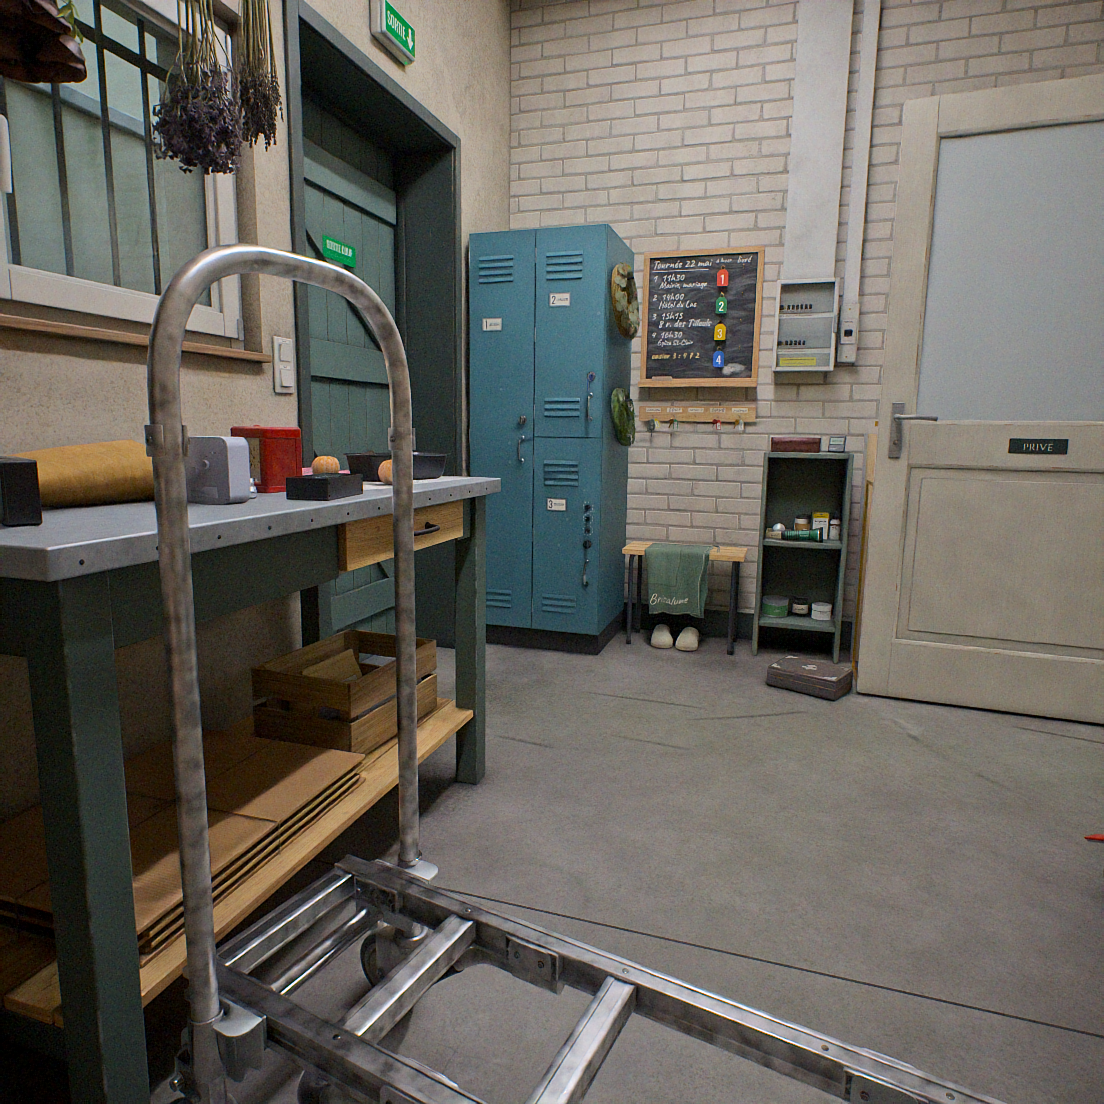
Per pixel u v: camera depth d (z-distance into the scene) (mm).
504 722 2499
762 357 3353
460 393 3176
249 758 1568
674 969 1363
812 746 2343
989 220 2462
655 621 3670
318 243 2612
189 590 807
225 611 1109
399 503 1115
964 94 2423
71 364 1484
